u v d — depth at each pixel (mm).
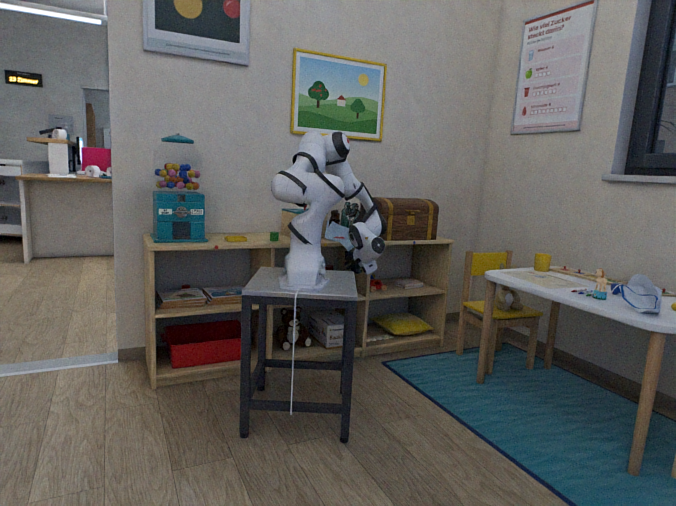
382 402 1909
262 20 2166
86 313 2790
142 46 1970
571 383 2180
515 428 1758
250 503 1298
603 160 2209
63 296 3100
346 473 1449
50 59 7257
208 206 2210
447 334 2772
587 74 2264
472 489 1407
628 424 1834
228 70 2140
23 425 1609
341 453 1550
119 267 2085
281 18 2203
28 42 7098
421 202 2375
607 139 2189
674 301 1708
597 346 2264
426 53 2583
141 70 1984
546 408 1926
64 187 4219
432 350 2505
